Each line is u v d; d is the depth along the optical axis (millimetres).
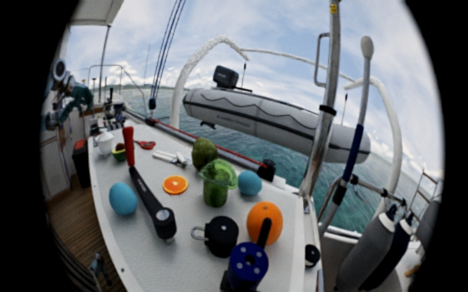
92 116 975
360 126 230
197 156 365
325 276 553
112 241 116
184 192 310
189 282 134
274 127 1307
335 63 286
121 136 474
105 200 169
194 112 1715
